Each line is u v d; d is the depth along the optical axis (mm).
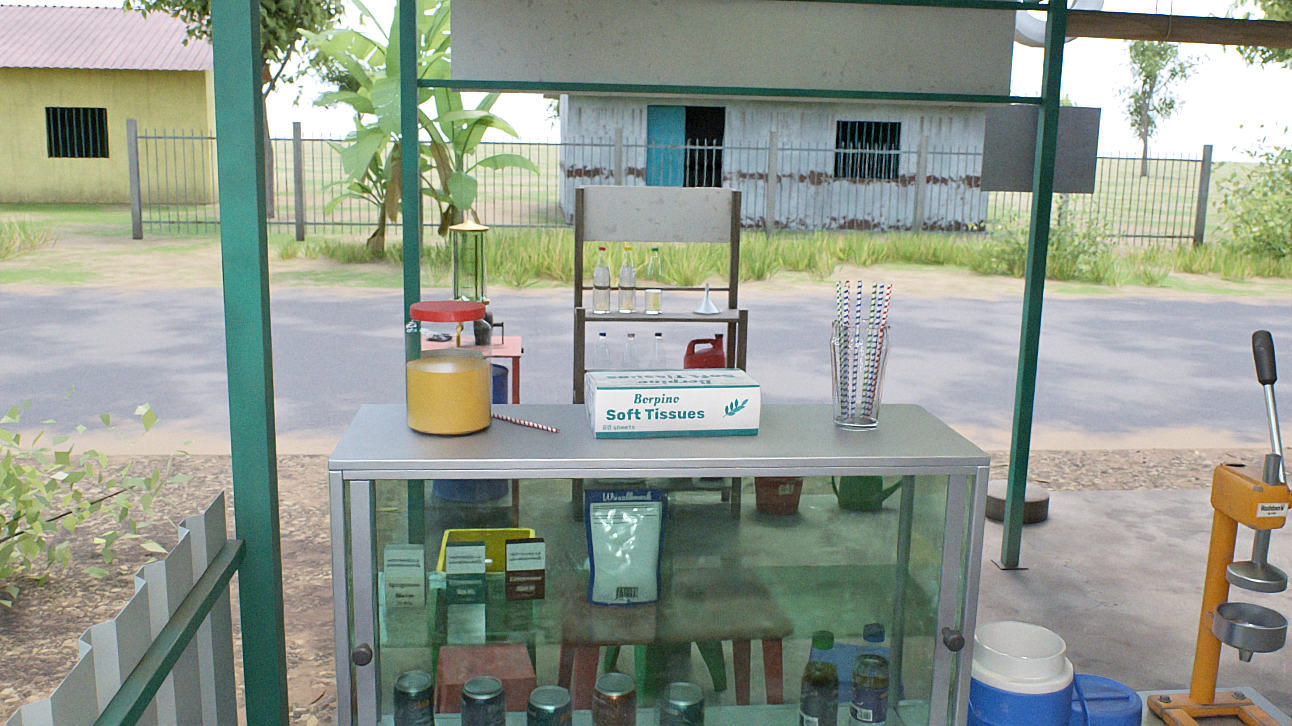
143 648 1466
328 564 4761
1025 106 5253
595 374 1630
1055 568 4889
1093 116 5294
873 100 4508
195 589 1673
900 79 4502
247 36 1730
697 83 4427
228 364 1825
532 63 4351
